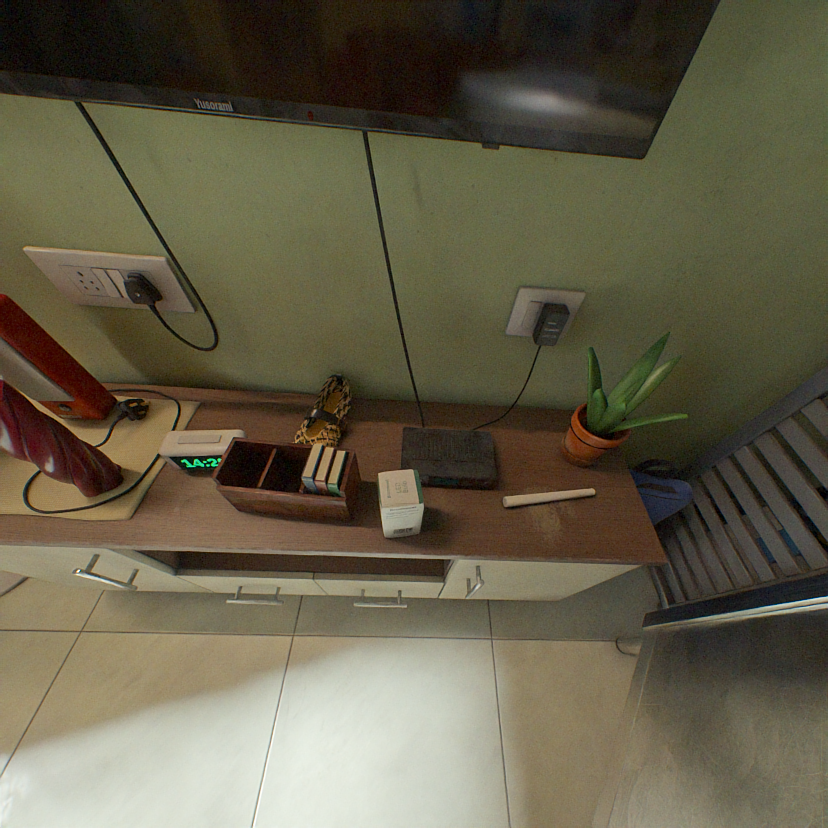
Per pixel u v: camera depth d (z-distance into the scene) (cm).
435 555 53.0
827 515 59.0
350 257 48.7
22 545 50.7
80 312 56.7
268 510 53.3
